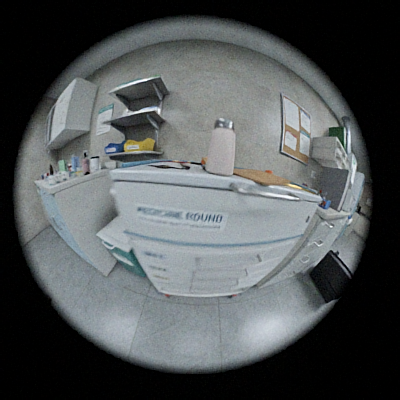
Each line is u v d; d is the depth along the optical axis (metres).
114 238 0.452
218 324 0.291
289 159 0.583
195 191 0.168
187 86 0.447
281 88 0.321
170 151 0.650
